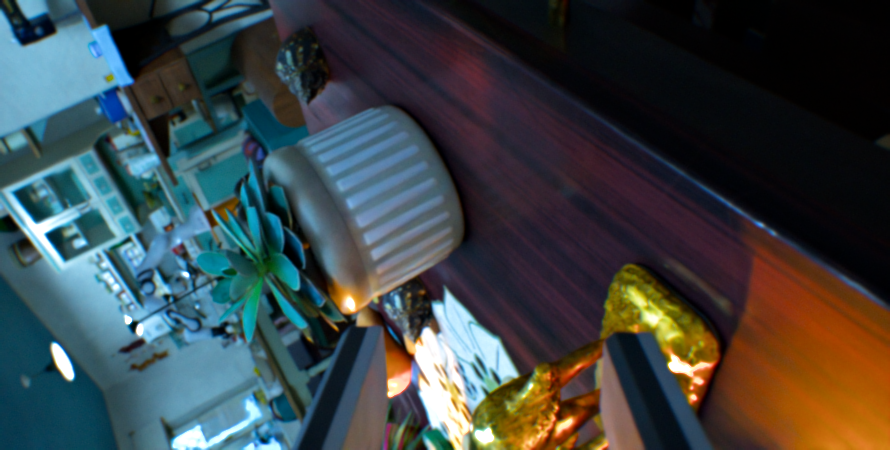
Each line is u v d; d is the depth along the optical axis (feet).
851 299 0.624
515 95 1.000
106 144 17.808
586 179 0.933
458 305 1.744
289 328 22.725
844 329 0.648
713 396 0.899
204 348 23.370
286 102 8.606
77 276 19.870
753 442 0.866
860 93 1.811
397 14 1.248
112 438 21.134
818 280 0.649
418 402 2.972
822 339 0.679
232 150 17.700
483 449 0.858
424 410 2.929
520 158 1.077
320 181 1.320
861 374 0.655
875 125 1.252
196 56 9.656
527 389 0.838
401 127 1.382
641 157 0.803
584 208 0.972
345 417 0.377
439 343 2.116
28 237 17.948
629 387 0.390
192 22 9.186
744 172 0.727
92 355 21.909
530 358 1.456
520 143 1.054
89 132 17.050
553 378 0.825
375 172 1.330
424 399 2.793
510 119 1.047
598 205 0.936
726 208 0.715
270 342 13.752
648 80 0.895
